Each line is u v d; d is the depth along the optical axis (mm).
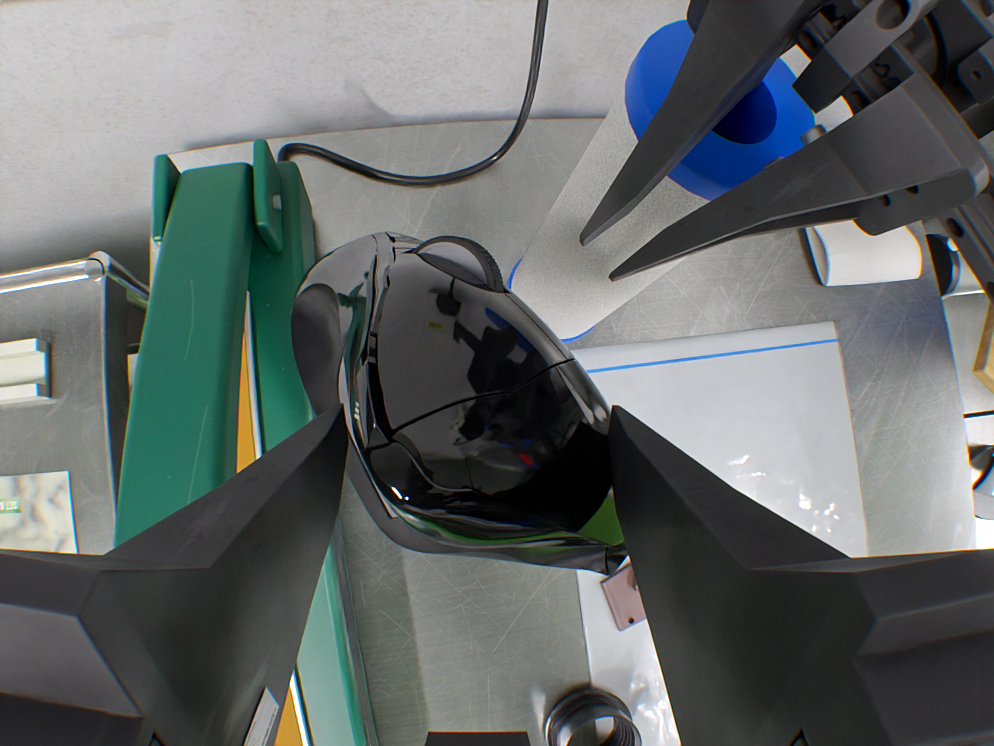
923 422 461
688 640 88
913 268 464
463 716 370
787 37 129
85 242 567
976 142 112
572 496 110
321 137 419
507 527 103
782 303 454
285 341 319
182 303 240
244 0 300
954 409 469
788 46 139
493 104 465
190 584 65
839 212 154
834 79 125
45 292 444
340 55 373
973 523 455
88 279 452
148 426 205
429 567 383
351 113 446
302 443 105
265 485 90
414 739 362
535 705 378
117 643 50
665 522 96
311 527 104
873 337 464
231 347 234
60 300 445
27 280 439
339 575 316
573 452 114
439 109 461
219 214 273
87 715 51
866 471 444
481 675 376
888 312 472
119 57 317
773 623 65
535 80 354
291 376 316
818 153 119
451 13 349
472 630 381
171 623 61
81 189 461
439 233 421
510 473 102
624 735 361
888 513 441
